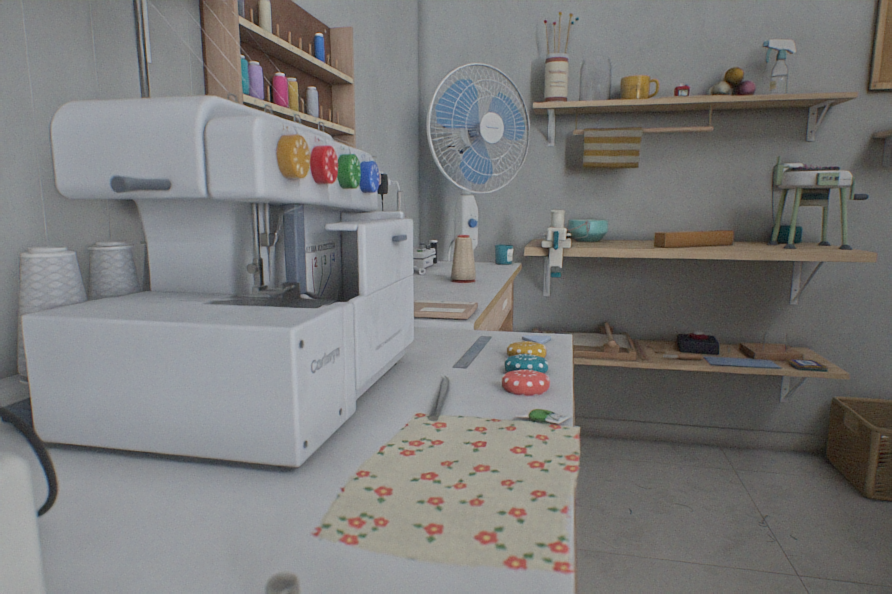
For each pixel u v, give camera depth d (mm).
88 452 444
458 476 404
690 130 1988
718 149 2086
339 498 375
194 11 924
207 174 427
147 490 386
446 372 650
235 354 399
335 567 305
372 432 482
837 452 2048
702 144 2094
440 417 514
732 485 1931
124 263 551
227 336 398
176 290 556
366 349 527
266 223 484
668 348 2113
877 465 1820
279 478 403
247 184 420
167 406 418
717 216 2122
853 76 1963
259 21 1057
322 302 485
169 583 292
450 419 509
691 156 2108
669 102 1931
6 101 623
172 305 473
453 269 1358
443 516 353
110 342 419
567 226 2239
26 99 646
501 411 530
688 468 2053
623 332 2239
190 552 318
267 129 424
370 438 470
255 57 1091
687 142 2103
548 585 291
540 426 491
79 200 720
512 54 2180
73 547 323
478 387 598
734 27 2014
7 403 552
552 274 1890
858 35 1942
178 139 426
